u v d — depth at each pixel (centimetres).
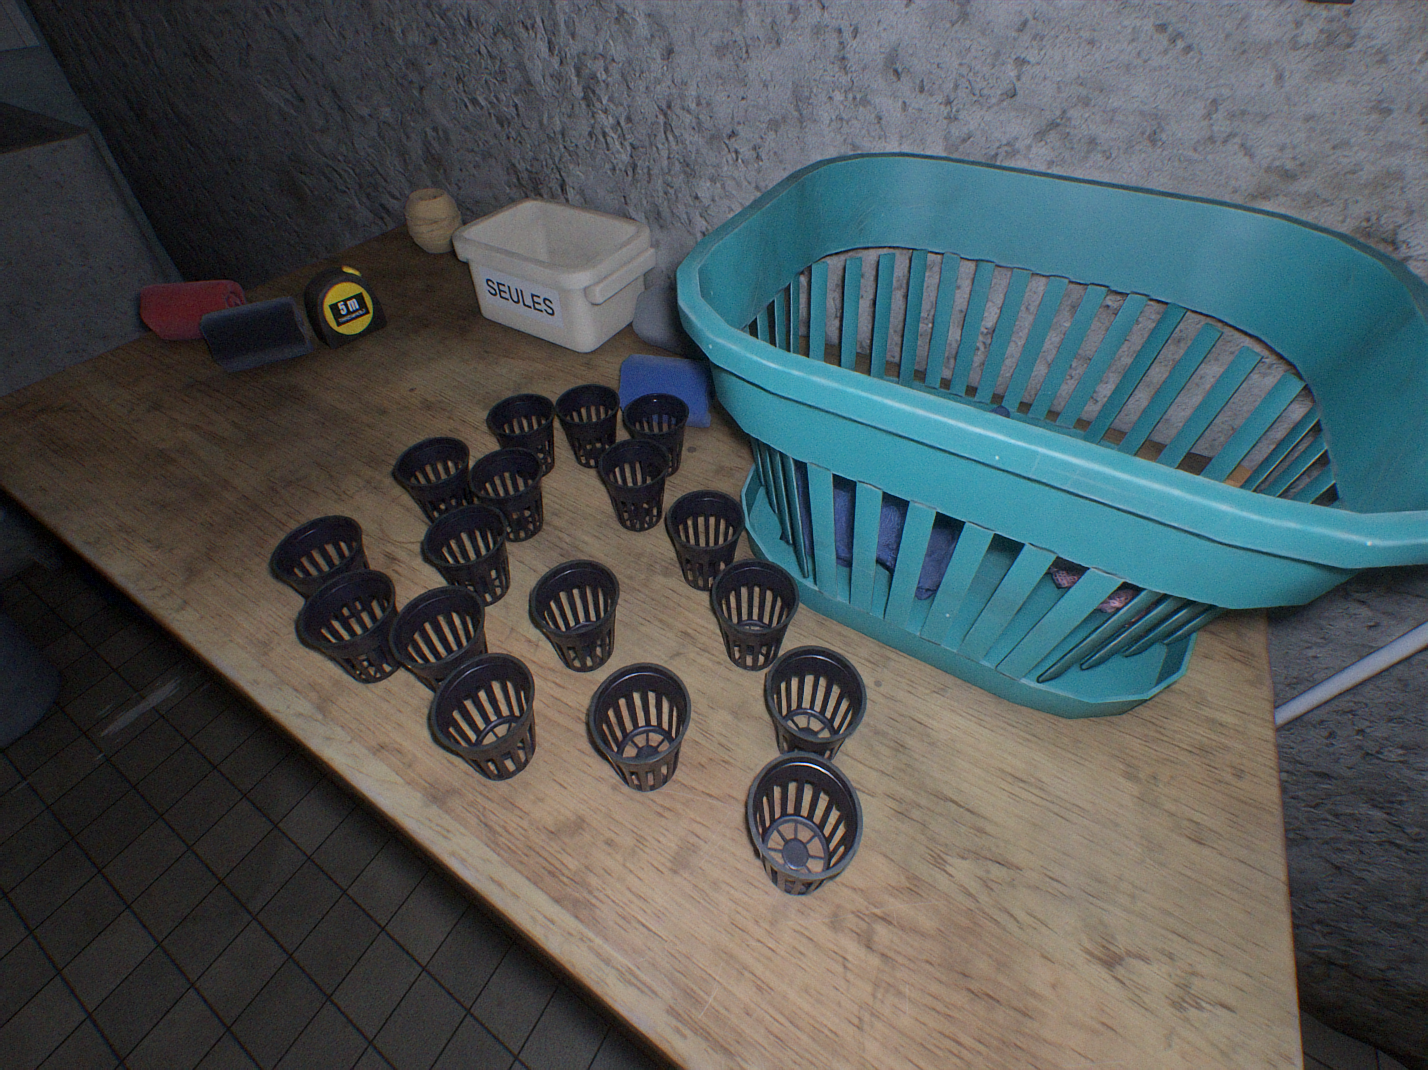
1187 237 44.7
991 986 29.5
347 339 69.9
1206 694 40.0
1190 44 43.3
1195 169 46.9
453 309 76.1
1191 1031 28.3
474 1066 88.5
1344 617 58.9
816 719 38.8
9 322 99.3
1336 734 65.9
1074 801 35.4
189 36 102.3
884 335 55.8
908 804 35.3
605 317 68.7
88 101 133.8
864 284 65.2
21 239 97.3
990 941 30.7
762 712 39.2
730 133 63.7
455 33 74.8
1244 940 30.7
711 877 32.7
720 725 38.6
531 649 42.4
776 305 48.0
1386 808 67.5
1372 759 65.4
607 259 64.3
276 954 97.8
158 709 126.8
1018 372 54.5
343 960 97.2
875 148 57.5
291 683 40.6
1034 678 40.4
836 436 31.5
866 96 55.6
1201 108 44.7
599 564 40.6
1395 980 79.9
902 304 64.3
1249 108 43.4
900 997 29.2
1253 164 45.0
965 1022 28.5
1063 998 29.1
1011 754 37.3
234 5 92.7
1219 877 32.7
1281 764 71.4
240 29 94.9
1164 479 23.4
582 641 38.1
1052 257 49.3
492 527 45.2
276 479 54.5
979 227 50.9
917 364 67.3
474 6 71.3
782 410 32.3
